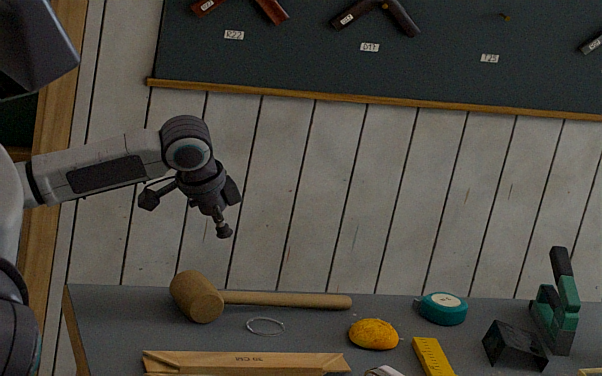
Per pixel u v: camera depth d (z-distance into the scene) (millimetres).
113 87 2996
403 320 2290
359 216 3288
